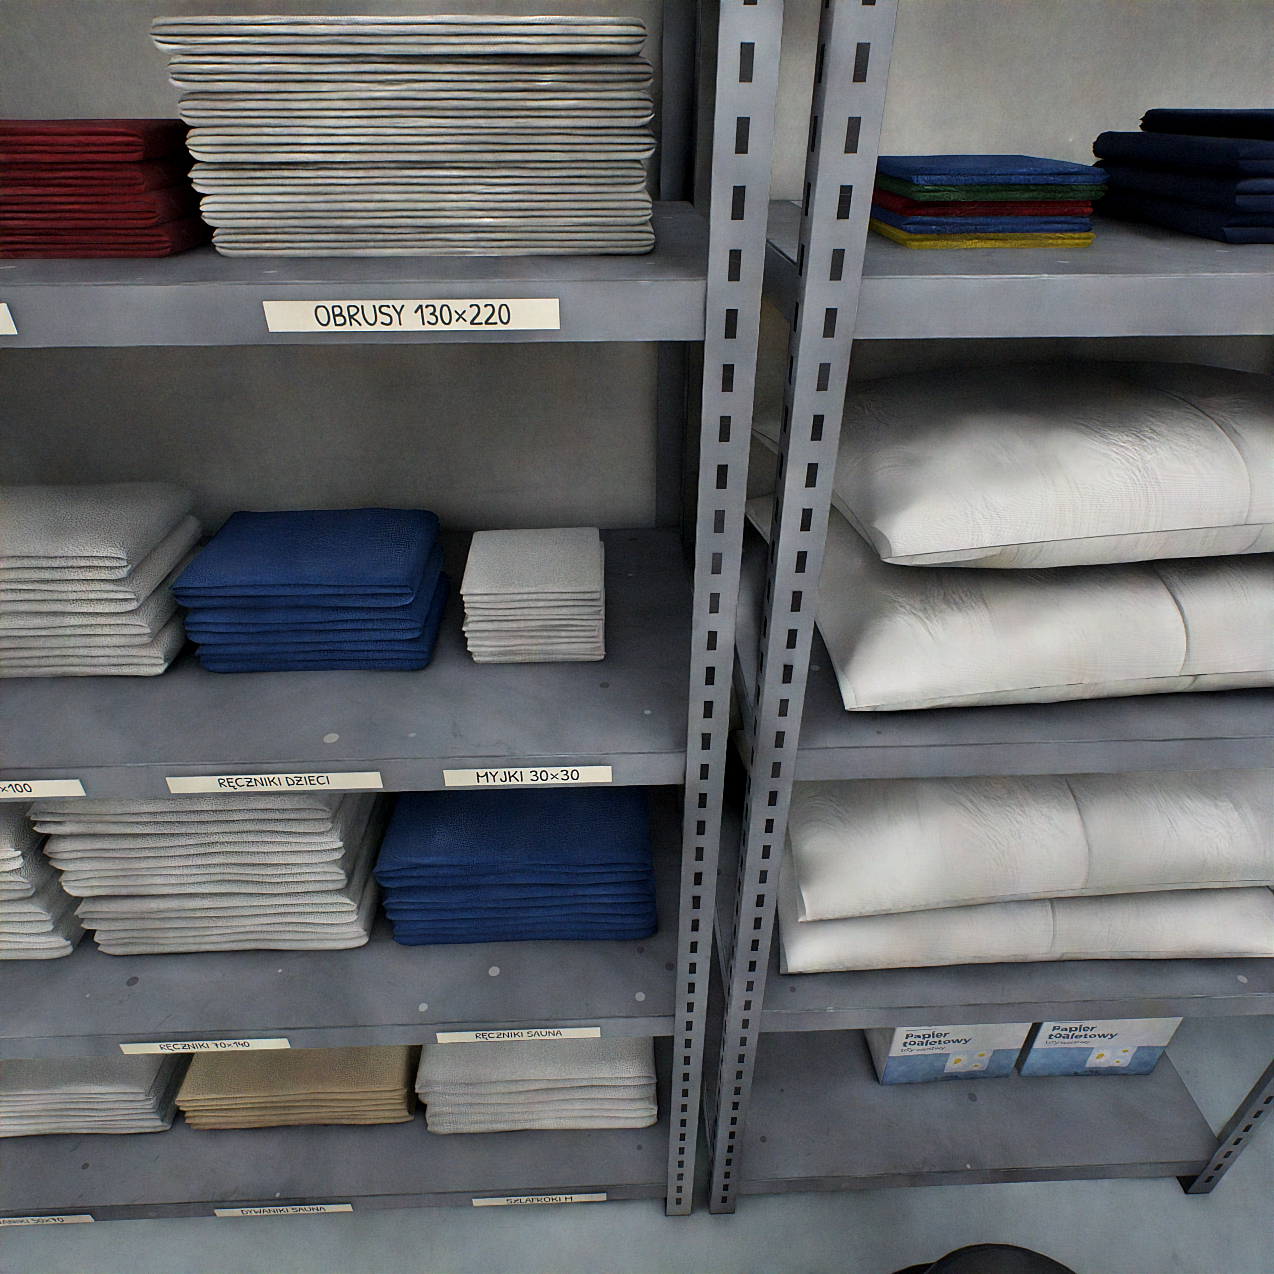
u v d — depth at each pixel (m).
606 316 0.586
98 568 0.838
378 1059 1.318
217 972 1.083
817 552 0.690
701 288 0.579
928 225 0.672
